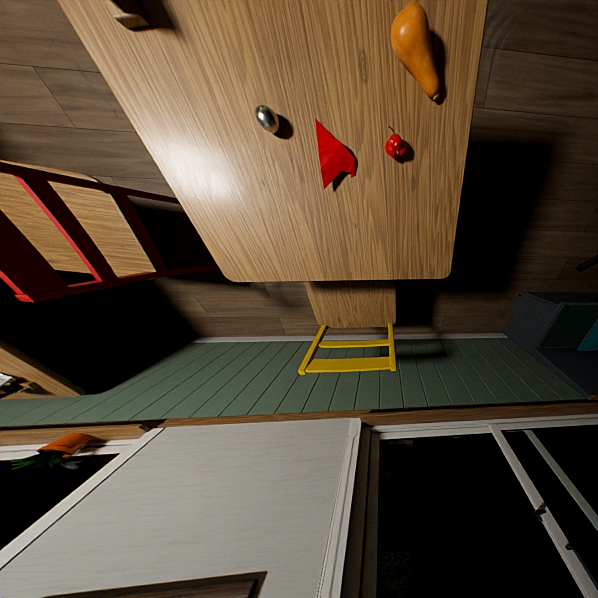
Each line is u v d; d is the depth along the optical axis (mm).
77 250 614
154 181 967
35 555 491
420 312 1568
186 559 492
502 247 1299
